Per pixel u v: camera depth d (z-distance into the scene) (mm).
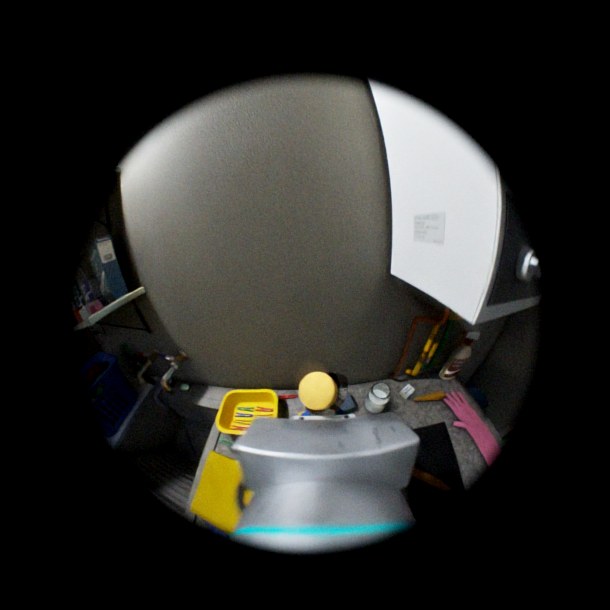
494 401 376
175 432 505
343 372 474
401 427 56
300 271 307
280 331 386
